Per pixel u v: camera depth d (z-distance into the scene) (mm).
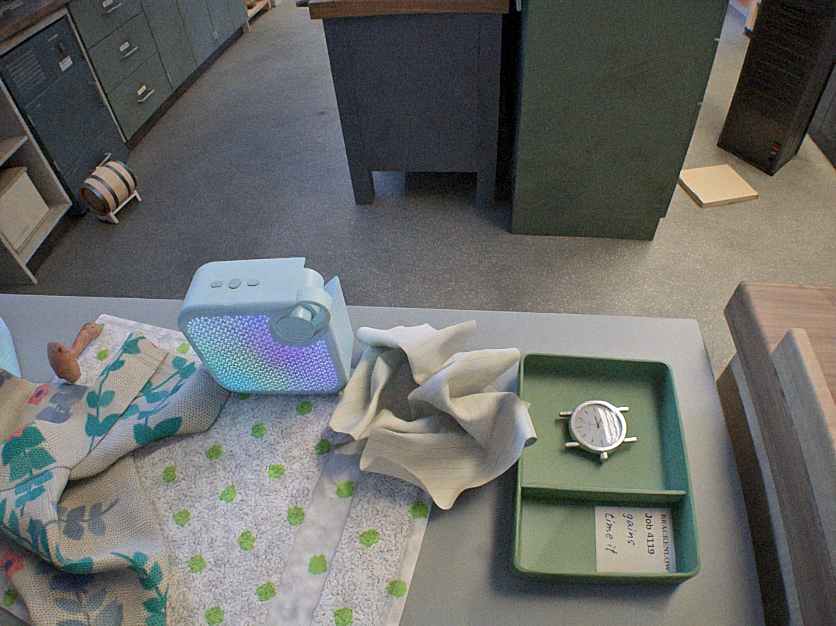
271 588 271
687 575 240
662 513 283
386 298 1631
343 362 325
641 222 1681
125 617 249
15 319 434
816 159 2083
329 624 257
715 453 309
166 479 318
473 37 1405
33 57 1636
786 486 262
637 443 316
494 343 382
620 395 341
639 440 317
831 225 1760
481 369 309
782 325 313
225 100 2725
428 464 316
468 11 1327
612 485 299
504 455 293
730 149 2109
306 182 2092
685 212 1835
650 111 1358
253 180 2136
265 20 3719
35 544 247
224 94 2785
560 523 287
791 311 320
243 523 297
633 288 1595
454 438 309
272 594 268
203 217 1990
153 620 245
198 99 2780
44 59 1695
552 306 1567
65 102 1846
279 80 2839
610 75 1293
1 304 450
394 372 341
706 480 298
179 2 2565
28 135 1687
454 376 295
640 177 1540
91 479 312
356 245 1807
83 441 323
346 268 1733
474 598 266
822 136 2122
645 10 1133
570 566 269
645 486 296
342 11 1357
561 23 1200
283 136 2372
